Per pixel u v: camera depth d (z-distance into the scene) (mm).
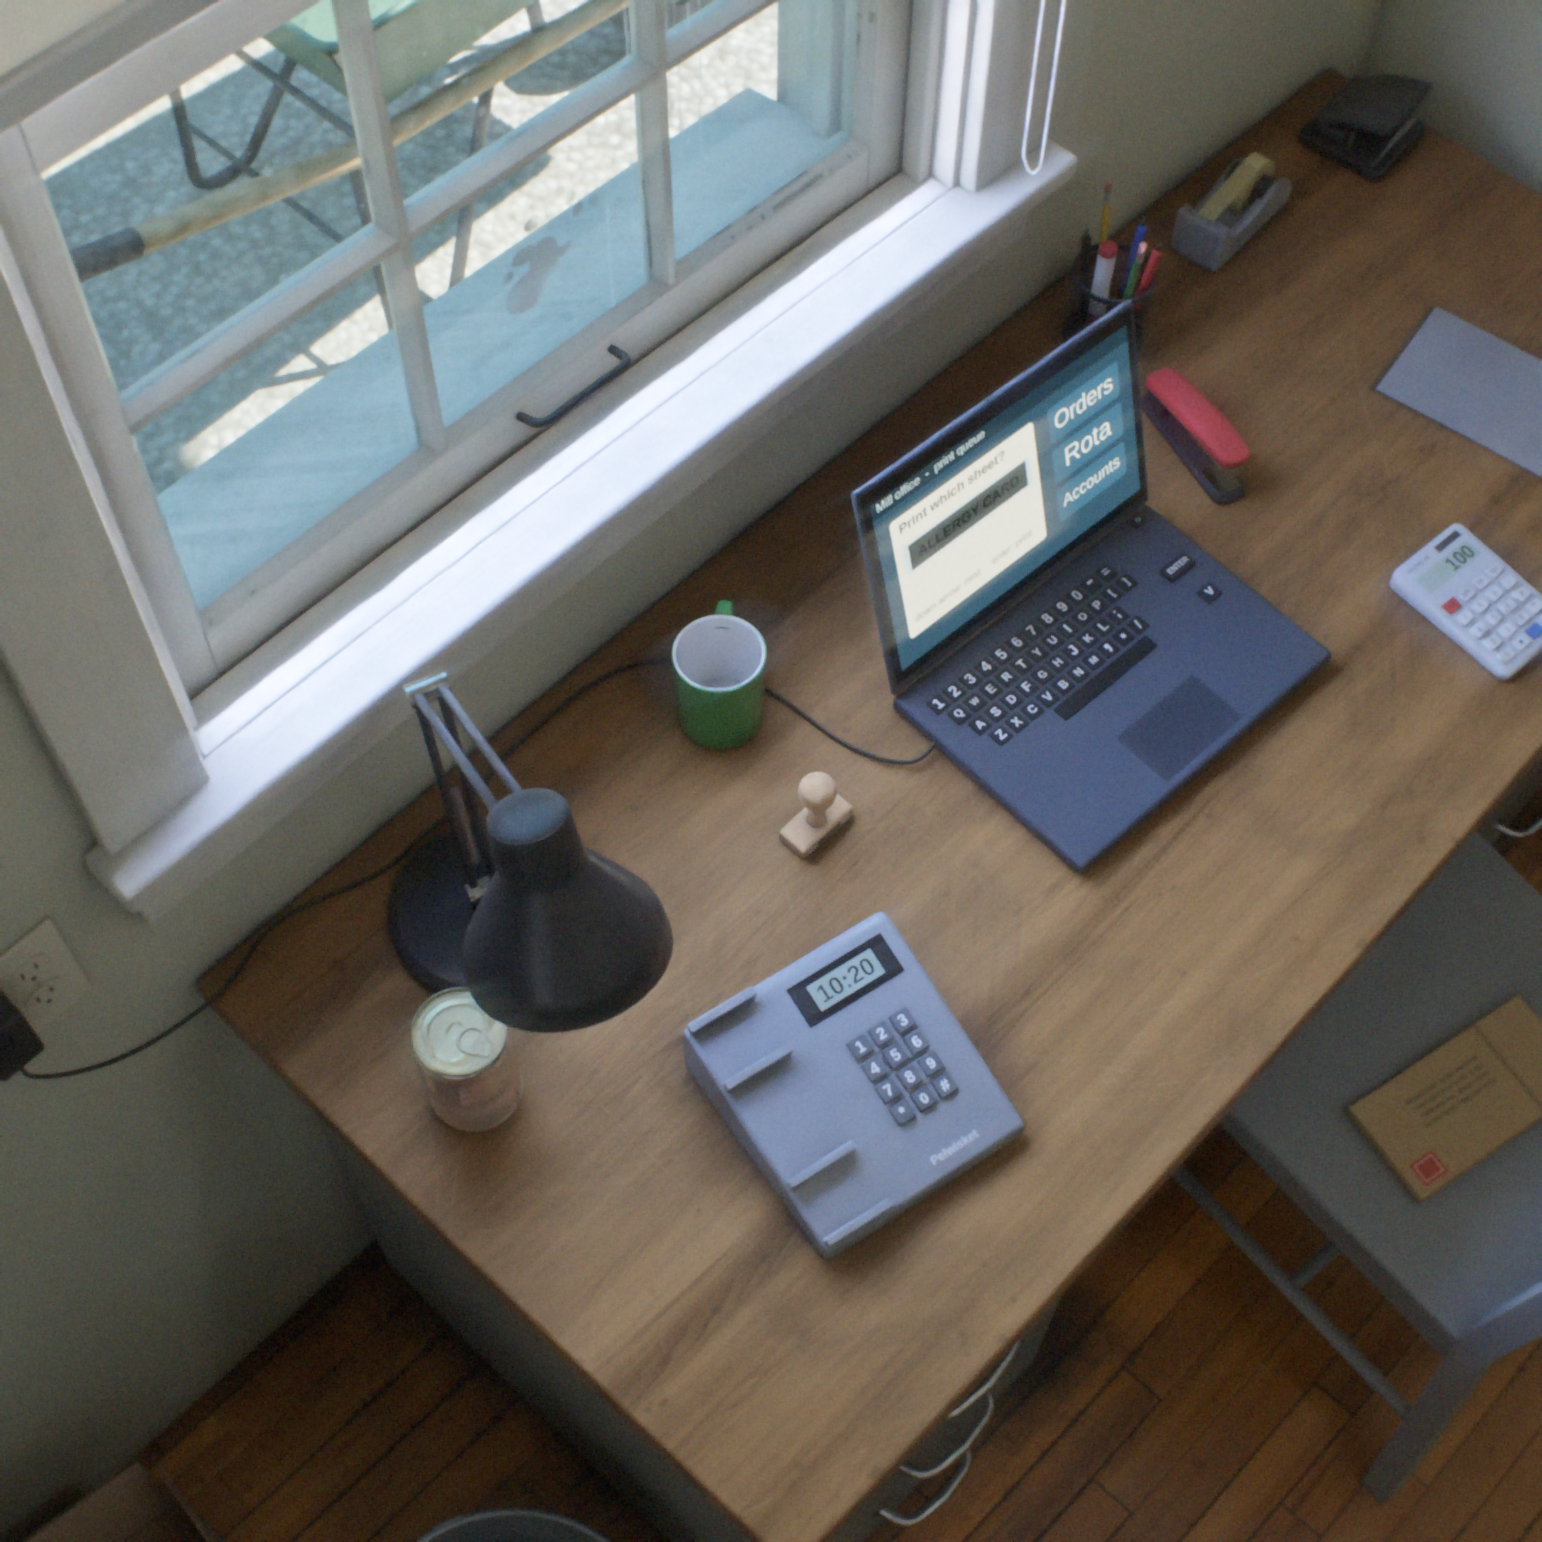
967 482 1745
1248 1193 2393
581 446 1672
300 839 1695
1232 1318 2315
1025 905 1744
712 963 1712
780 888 1749
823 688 1853
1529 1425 2249
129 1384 2089
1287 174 2210
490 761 1387
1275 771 1815
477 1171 1616
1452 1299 1864
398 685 1556
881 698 1849
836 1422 1518
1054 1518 2198
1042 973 1711
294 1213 2139
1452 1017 2012
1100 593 1887
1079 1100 1653
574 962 1282
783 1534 1474
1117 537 1922
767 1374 1536
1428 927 2064
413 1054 1666
